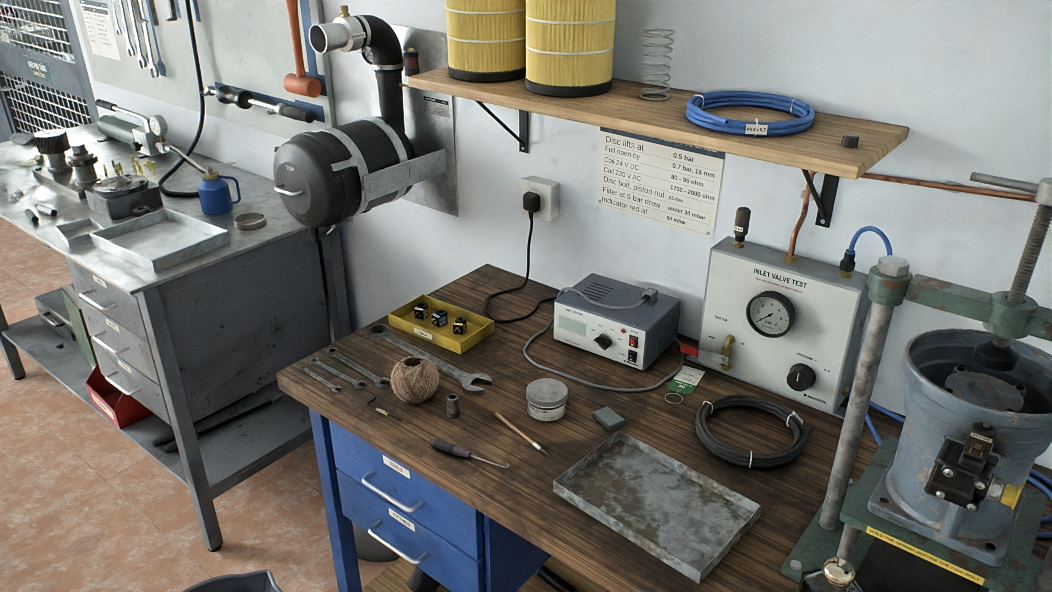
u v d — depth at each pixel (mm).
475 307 1698
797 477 1209
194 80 2423
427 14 1720
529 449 1271
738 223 1353
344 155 1671
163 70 2524
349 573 1725
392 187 1738
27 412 2777
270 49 2106
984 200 1146
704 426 1285
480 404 1381
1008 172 1113
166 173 2373
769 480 1203
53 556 2181
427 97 1808
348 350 1543
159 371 1907
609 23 1312
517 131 1678
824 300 1279
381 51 1740
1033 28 1032
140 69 2622
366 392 1415
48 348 2749
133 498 2386
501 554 1371
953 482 798
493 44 1407
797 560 1046
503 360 1509
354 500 1558
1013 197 1102
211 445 2271
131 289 1735
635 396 1401
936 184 1161
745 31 1280
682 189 1467
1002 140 1103
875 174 1214
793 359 1357
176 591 2072
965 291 868
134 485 2438
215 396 2082
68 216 2119
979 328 1218
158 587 2083
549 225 1720
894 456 1038
